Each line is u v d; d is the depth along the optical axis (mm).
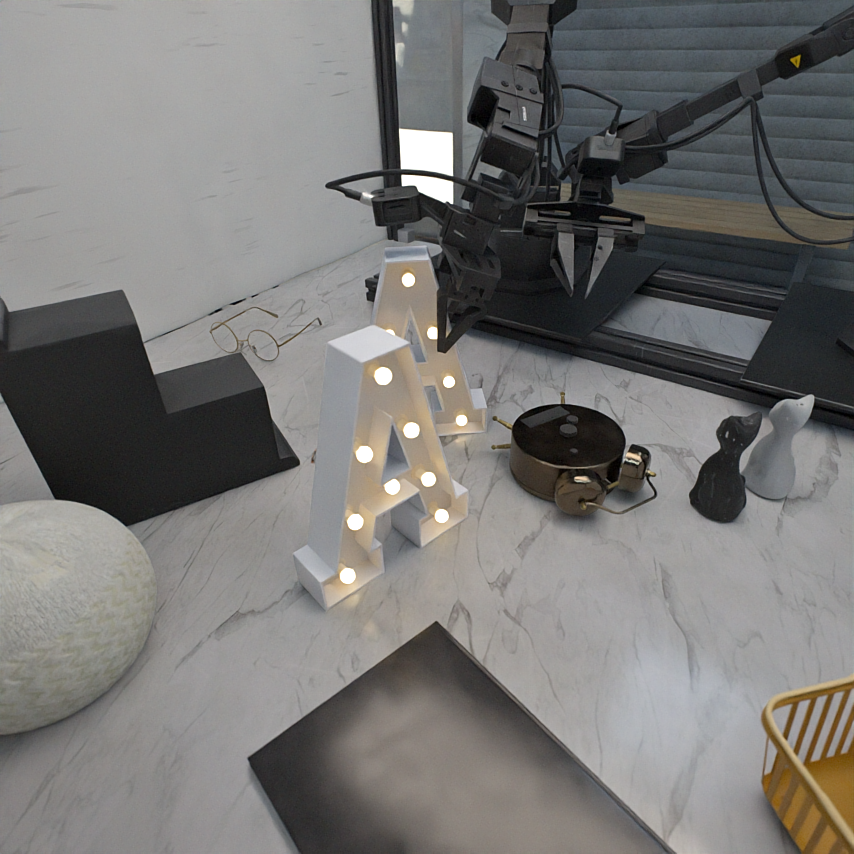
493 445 688
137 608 457
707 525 589
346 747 408
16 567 405
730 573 538
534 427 648
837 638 480
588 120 2832
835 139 2376
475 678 448
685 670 460
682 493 628
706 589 524
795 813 374
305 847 360
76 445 541
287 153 1089
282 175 1096
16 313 535
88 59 779
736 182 2625
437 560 560
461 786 386
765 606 507
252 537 592
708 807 381
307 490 649
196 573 555
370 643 488
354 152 1221
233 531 600
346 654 480
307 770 397
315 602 524
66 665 409
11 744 427
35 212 786
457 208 600
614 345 839
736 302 989
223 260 1049
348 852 357
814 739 379
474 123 607
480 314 618
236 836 375
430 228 3612
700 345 904
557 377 836
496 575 543
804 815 336
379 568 550
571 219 769
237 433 621
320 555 516
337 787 387
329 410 467
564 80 2804
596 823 366
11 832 381
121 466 574
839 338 790
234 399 600
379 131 1261
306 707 444
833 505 607
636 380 823
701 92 2543
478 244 609
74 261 844
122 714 443
